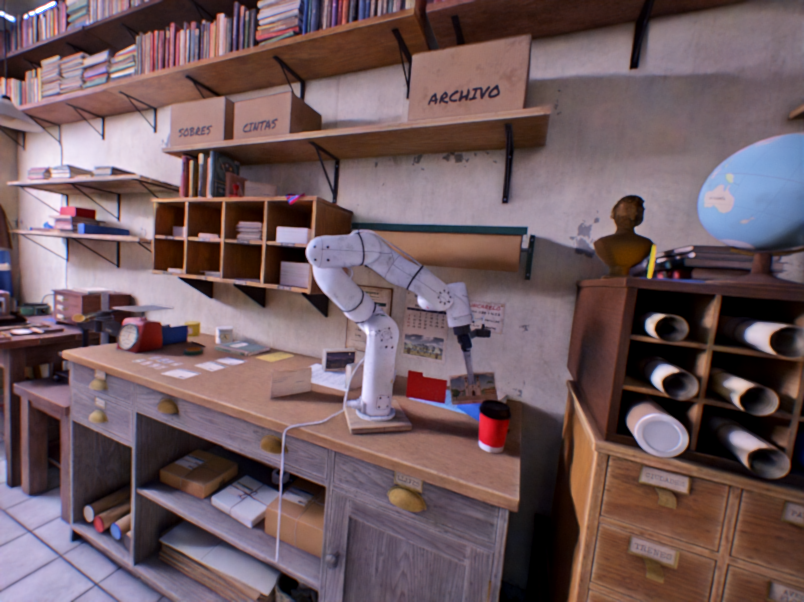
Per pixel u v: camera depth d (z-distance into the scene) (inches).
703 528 22.31
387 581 33.23
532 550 48.47
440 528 30.38
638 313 25.59
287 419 37.31
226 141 57.33
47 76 83.04
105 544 53.77
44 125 96.65
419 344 55.23
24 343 67.19
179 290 78.76
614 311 25.90
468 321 37.86
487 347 50.99
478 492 28.22
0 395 85.37
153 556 52.38
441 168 52.51
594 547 25.22
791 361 21.22
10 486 68.53
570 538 29.63
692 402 23.09
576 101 44.79
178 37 63.01
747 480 21.06
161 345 60.12
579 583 25.48
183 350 60.67
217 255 67.19
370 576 34.00
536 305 47.96
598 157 44.09
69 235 75.97
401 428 36.89
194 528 53.71
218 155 59.46
